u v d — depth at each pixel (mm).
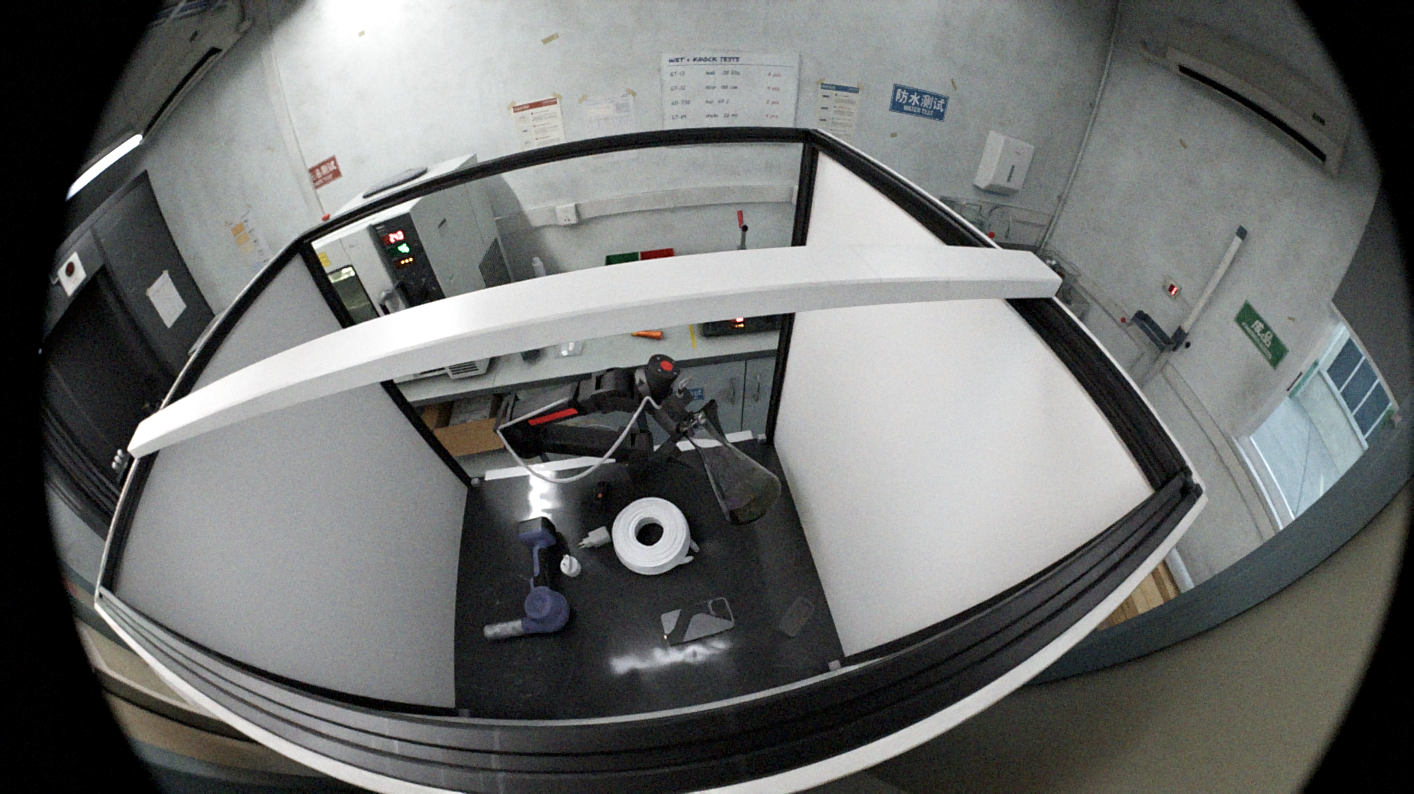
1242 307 812
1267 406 727
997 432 285
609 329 160
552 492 919
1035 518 246
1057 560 215
